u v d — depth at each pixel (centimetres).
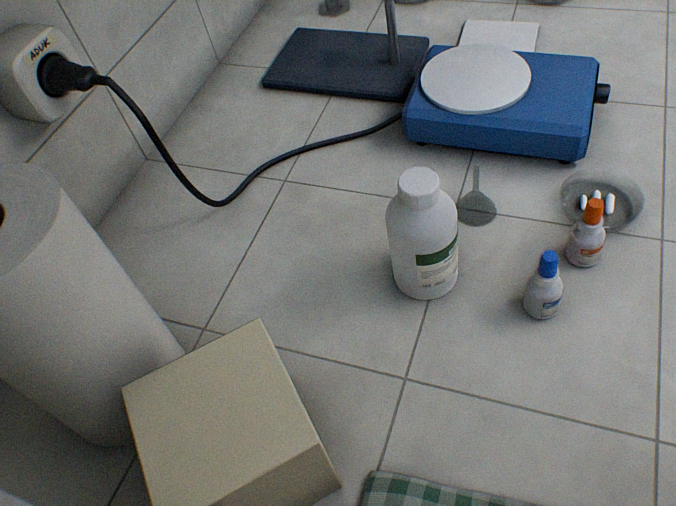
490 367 50.9
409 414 49.1
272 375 41.8
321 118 74.8
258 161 71.1
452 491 44.1
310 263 60.4
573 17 82.0
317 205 65.4
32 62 50.9
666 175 62.0
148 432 40.2
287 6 93.2
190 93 80.1
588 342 51.2
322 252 61.1
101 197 67.5
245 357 43.0
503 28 81.3
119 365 43.8
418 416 48.9
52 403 43.5
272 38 87.9
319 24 88.8
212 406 40.9
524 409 48.2
